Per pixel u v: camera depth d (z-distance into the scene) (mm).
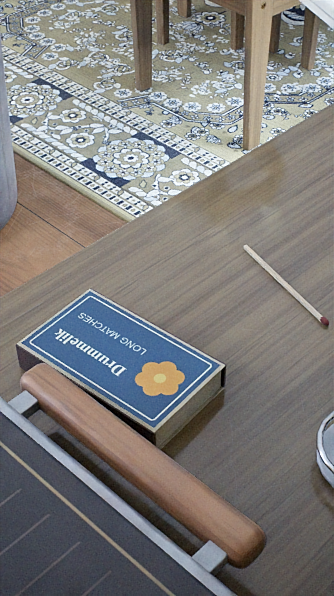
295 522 458
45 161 2232
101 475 482
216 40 2744
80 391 477
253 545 405
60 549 405
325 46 2701
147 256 627
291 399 522
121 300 592
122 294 596
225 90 2500
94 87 2525
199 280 606
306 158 721
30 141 2306
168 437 500
